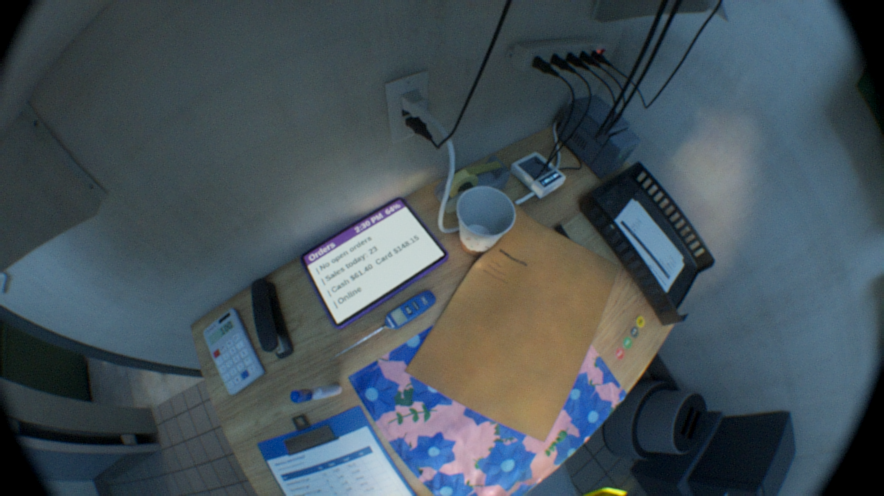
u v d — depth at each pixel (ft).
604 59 1.399
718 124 1.257
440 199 1.757
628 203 1.839
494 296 1.477
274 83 0.756
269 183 1.084
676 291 1.469
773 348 1.040
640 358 1.275
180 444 2.254
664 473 1.749
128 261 0.712
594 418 1.118
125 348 0.926
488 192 1.441
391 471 1.005
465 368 1.268
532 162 1.922
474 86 0.757
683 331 2.402
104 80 0.262
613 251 1.627
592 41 1.424
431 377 1.260
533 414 1.154
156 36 0.328
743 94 0.899
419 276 1.513
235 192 0.984
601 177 1.924
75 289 0.455
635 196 1.880
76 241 0.408
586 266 1.512
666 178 2.030
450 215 1.750
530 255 1.575
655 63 1.516
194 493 1.788
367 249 1.581
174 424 2.423
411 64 1.044
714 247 1.734
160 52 0.376
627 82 0.521
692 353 2.299
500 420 1.147
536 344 1.341
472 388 1.211
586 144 1.913
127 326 0.872
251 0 0.467
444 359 1.308
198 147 0.715
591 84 2.088
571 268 1.536
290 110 0.887
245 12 0.487
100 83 0.254
